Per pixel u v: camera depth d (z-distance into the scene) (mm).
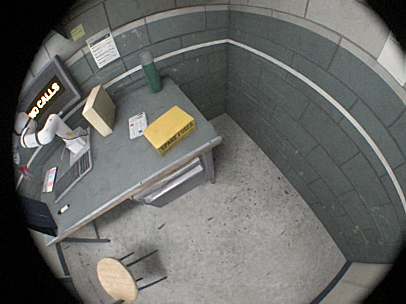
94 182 448
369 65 241
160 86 713
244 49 805
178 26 598
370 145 391
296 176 1064
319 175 812
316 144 733
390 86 193
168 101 682
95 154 521
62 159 501
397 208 246
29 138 182
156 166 495
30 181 352
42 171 470
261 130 1205
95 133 592
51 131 296
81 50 332
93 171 474
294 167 1038
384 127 290
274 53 638
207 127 585
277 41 565
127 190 441
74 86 397
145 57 518
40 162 430
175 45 701
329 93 497
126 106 686
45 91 247
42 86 215
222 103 1470
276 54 631
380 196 371
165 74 836
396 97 185
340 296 350
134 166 493
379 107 284
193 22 621
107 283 352
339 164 619
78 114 570
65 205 365
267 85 848
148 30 518
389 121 256
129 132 583
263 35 606
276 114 932
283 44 549
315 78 522
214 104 1408
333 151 631
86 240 581
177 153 523
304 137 801
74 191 412
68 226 315
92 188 432
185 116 533
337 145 589
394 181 275
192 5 511
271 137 1128
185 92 1074
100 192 428
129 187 448
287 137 952
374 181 405
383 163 334
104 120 517
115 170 482
